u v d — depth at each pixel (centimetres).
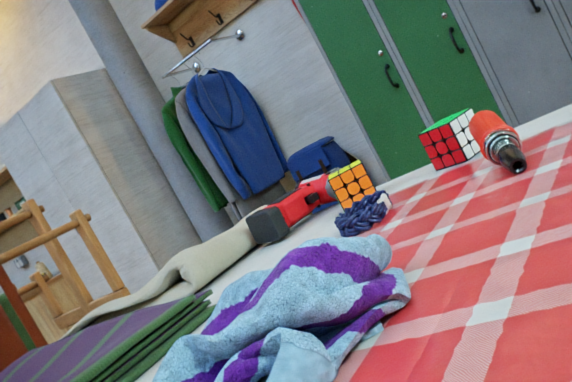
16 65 423.9
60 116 349.9
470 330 28.8
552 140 58.2
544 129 65.8
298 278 32.9
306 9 243.8
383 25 229.7
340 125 306.8
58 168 369.7
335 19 238.9
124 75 329.8
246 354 32.1
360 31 235.4
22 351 125.0
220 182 292.8
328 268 34.2
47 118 356.9
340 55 243.7
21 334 158.8
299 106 315.3
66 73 399.9
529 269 32.1
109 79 378.7
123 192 356.4
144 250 356.1
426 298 35.8
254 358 31.8
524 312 27.8
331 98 303.7
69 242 393.5
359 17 233.5
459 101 225.5
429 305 34.5
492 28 209.9
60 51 394.9
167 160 335.7
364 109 247.2
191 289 80.5
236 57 324.3
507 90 215.1
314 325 34.3
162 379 32.6
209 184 302.6
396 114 240.7
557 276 29.5
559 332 24.6
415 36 224.9
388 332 33.9
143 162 376.7
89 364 54.3
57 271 496.9
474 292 32.8
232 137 297.7
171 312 59.9
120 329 67.1
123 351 54.3
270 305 32.0
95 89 367.1
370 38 234.4
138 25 351.7
